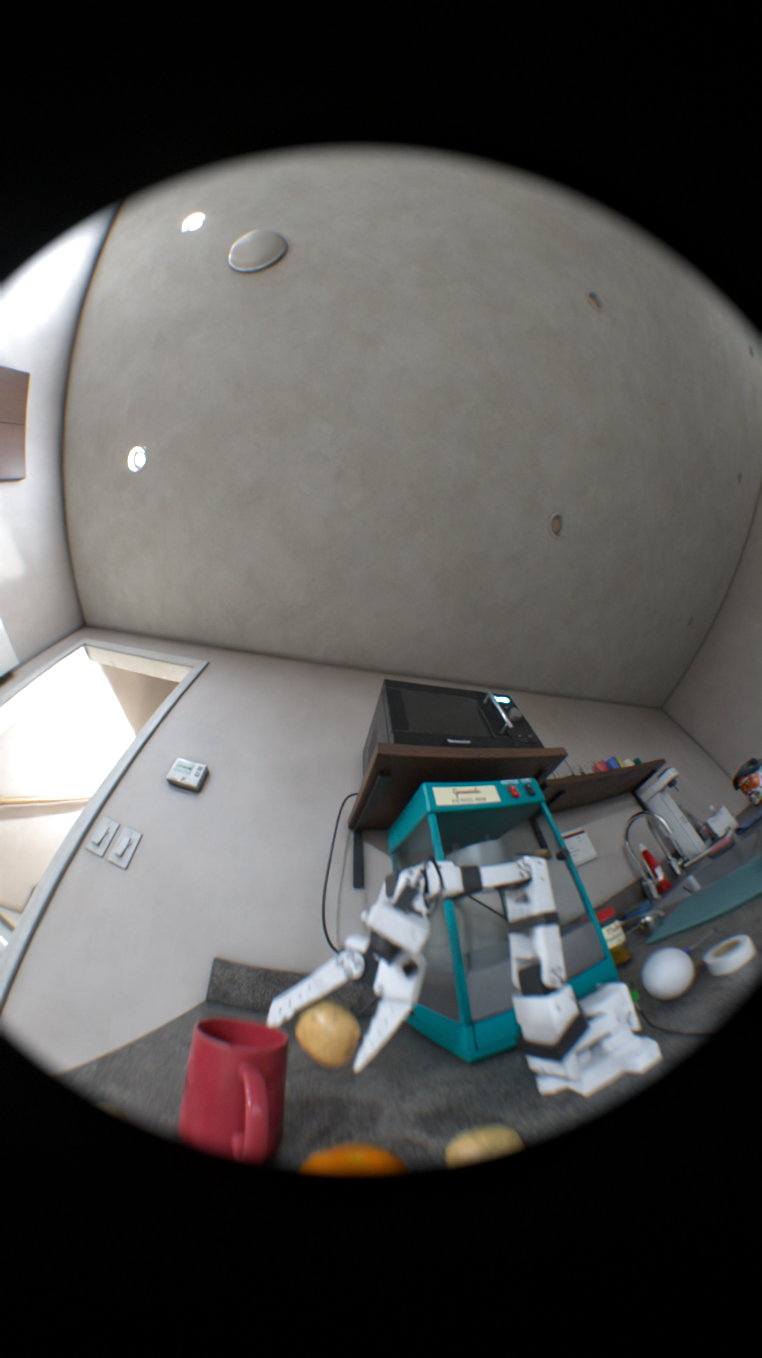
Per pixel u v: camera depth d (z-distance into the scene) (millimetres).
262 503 994
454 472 919
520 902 171
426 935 87
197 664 1180
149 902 325
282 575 1181
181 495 930
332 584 1211
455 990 146
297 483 955
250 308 438
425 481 950
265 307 446
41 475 570
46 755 770
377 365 656
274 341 563
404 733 549
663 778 631
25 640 759
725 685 1016
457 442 841
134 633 1318
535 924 130
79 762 1028
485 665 1458
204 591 1205
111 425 644
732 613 943
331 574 1185
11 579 600
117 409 604
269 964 297
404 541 1101
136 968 183
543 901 145
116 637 1233
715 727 1067
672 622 1240
